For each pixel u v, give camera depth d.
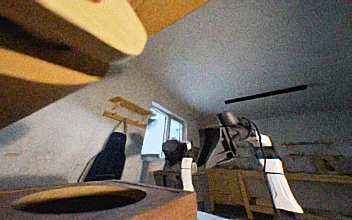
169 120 2.253
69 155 0.828
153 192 0.152
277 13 1.041
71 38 0.058
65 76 0.078
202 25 1.153
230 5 1.001
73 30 0.054
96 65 0.100
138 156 1.317
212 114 3.184
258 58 1.481
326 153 2.289
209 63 1.583
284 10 1.019
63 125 0.849
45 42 0.080
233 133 0.326
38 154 0.710
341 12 1.017
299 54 1.407
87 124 0.981
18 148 0.656
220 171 2.577
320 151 2.428
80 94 1.004
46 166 0.723
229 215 2.075
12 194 0.121
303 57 1.443
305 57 1.442
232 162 3.062
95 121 1.042
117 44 0.067
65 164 0.797
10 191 0.129
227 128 0.288
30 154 0.685
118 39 0.069
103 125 1.091
